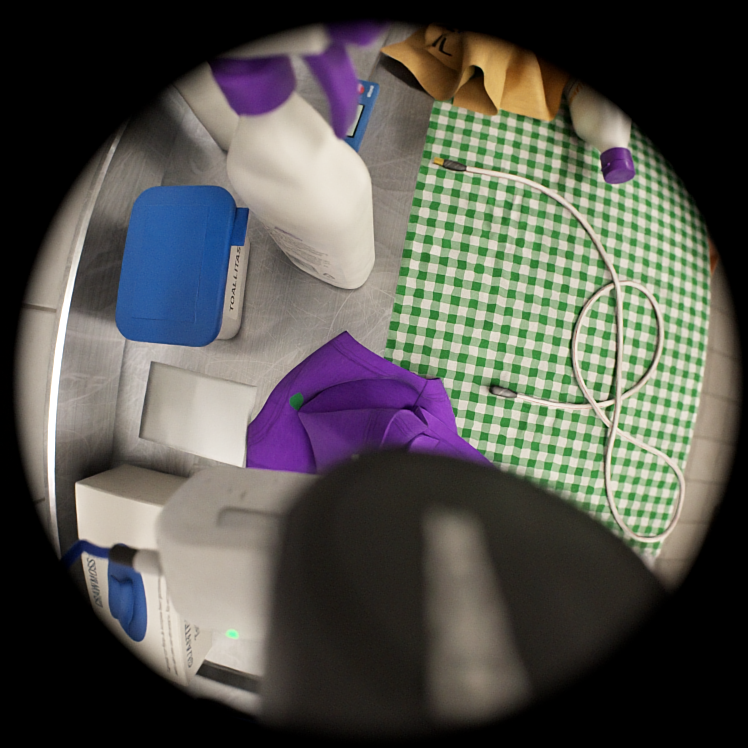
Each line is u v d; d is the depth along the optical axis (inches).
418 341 13.13
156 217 9.99
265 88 4.15
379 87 12.39
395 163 12.92
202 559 4.38
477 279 13.03
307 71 12.77
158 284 10.07
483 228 12.95
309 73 12.77
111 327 12.14
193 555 4.37
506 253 12.98
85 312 10.64
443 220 12.95
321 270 11.09
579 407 12.94
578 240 12.93
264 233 13.05
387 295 13.11
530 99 11.92
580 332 13.07
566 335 13.08
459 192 12.91
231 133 11.65
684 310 12.99
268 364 13.24
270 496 6.15
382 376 11.81
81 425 11.33
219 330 10.44
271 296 13.14
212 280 10.11
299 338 13.19
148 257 10.04
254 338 13.20
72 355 10.41
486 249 12.98
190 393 13.29
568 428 13.19
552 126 12.75
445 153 12.85
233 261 11.34
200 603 4.61
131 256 10.09
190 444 13.36
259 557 4.36
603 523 1.98
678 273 12.93
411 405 12.67
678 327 13.02
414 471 2.18
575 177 12.83
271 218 7.90
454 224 12.96
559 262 12.98
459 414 13.20
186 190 10.00
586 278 12.99
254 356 13.23
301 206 6.81
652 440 13.20
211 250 10.07
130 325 10.17
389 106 12.82
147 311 10.11
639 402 13.15
